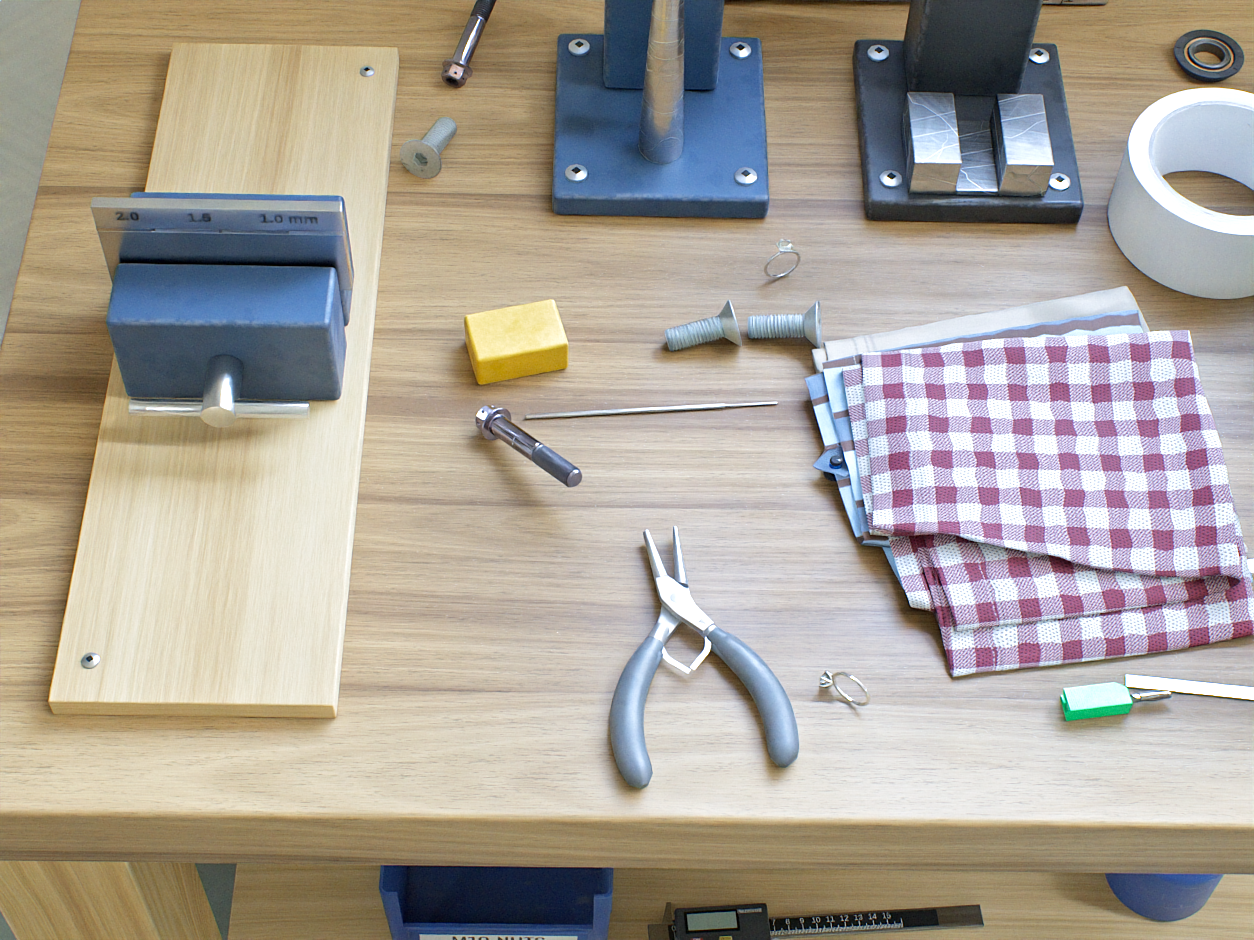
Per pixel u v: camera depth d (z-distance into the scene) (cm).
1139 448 93.5
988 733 87.6
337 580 89.9
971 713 88.2
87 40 110.8
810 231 104.1
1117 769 86.8
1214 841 86.5
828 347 98.4
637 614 90.6
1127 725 88.0
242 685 86.7
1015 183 102.9
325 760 86.1
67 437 95.4
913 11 106.0
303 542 91.0
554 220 104.1
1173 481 92.5
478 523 93.2
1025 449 93.3
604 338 99.7
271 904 143.3
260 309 91.2
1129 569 90.6
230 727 86.8
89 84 108.9
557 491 94.4
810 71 110.9
